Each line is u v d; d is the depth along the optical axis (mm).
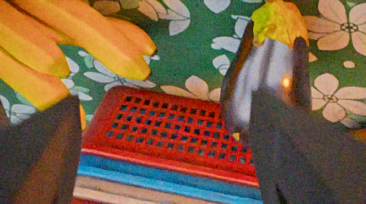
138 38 889
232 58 930
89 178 977
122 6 885
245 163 983
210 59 944
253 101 129
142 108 1091
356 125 1005
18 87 847
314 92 957
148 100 1067
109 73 1029
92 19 834
